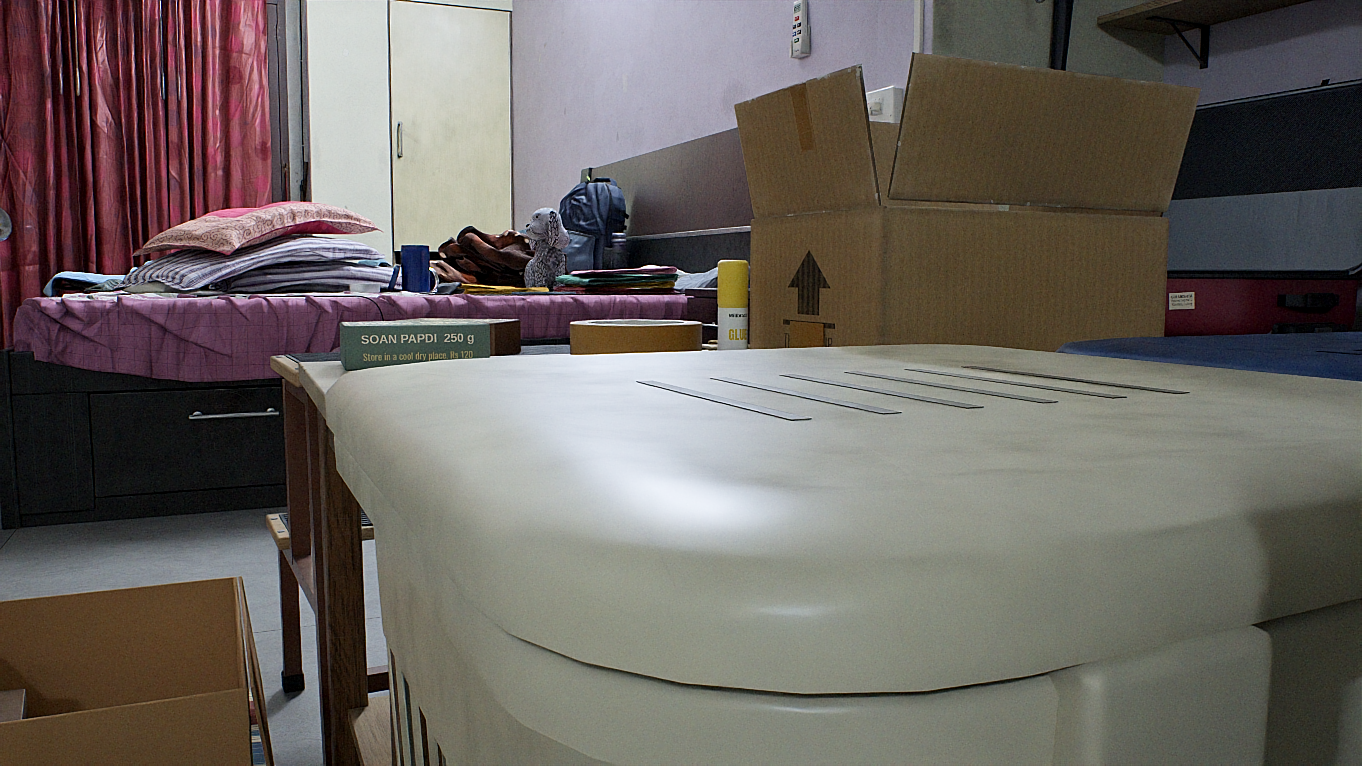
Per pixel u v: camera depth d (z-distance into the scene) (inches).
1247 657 5.76
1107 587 5.43
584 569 5.49
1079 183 28.65
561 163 202.70
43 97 197.76
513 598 5.80
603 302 106.93
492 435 8.71
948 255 27.21
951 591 5.13
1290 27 95.28
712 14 138.55
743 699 5.29
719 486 6.51
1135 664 5.43
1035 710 5.40
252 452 93.01
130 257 206.09
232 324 91.81
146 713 30.42
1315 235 88.58
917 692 5.27
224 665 43.49
